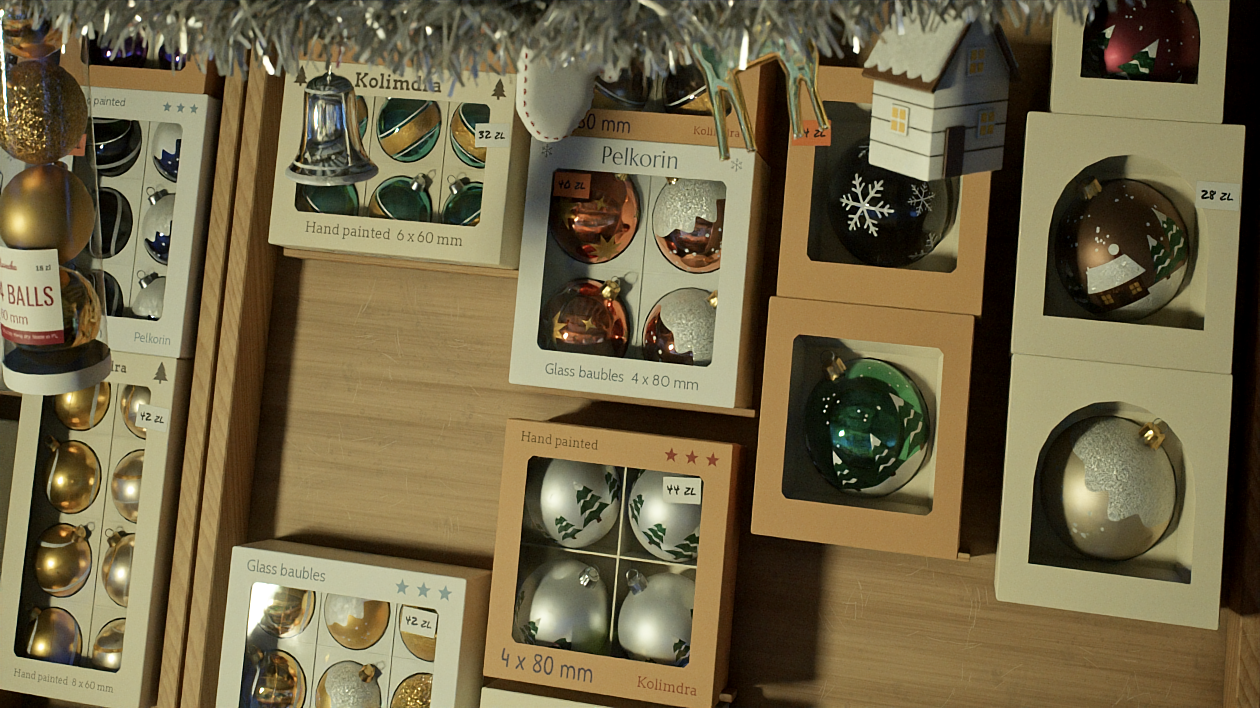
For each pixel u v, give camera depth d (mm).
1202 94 1161
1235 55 1267
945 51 798
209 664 1360
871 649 1286
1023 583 1156
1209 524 1131
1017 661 1260
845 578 1296
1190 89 1163
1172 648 1235
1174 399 1145
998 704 1260
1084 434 1185
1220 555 1128
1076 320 1165
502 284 1385
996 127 832
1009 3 597
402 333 1401
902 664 1279
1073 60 1184
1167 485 1169
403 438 1392
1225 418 1136
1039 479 1209
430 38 664
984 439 1282
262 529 1413
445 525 1376
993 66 822
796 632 1300
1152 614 1134
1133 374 1152
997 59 822
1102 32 1198
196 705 1347
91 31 693
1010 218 1294
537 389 1338
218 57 696
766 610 1307
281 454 1416
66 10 681
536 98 876
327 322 1418
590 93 892
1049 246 1219
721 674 1271
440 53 650
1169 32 1184
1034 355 1170
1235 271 1144
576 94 887
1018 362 1171
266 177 1402
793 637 1300
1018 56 1305
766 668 1303
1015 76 828
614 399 1323
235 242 1380
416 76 671
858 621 1290
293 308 1427
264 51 657
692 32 641
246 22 658
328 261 1424
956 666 1270
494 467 1371
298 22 660
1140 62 1185
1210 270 1147
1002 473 1251
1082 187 1202
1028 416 1166
